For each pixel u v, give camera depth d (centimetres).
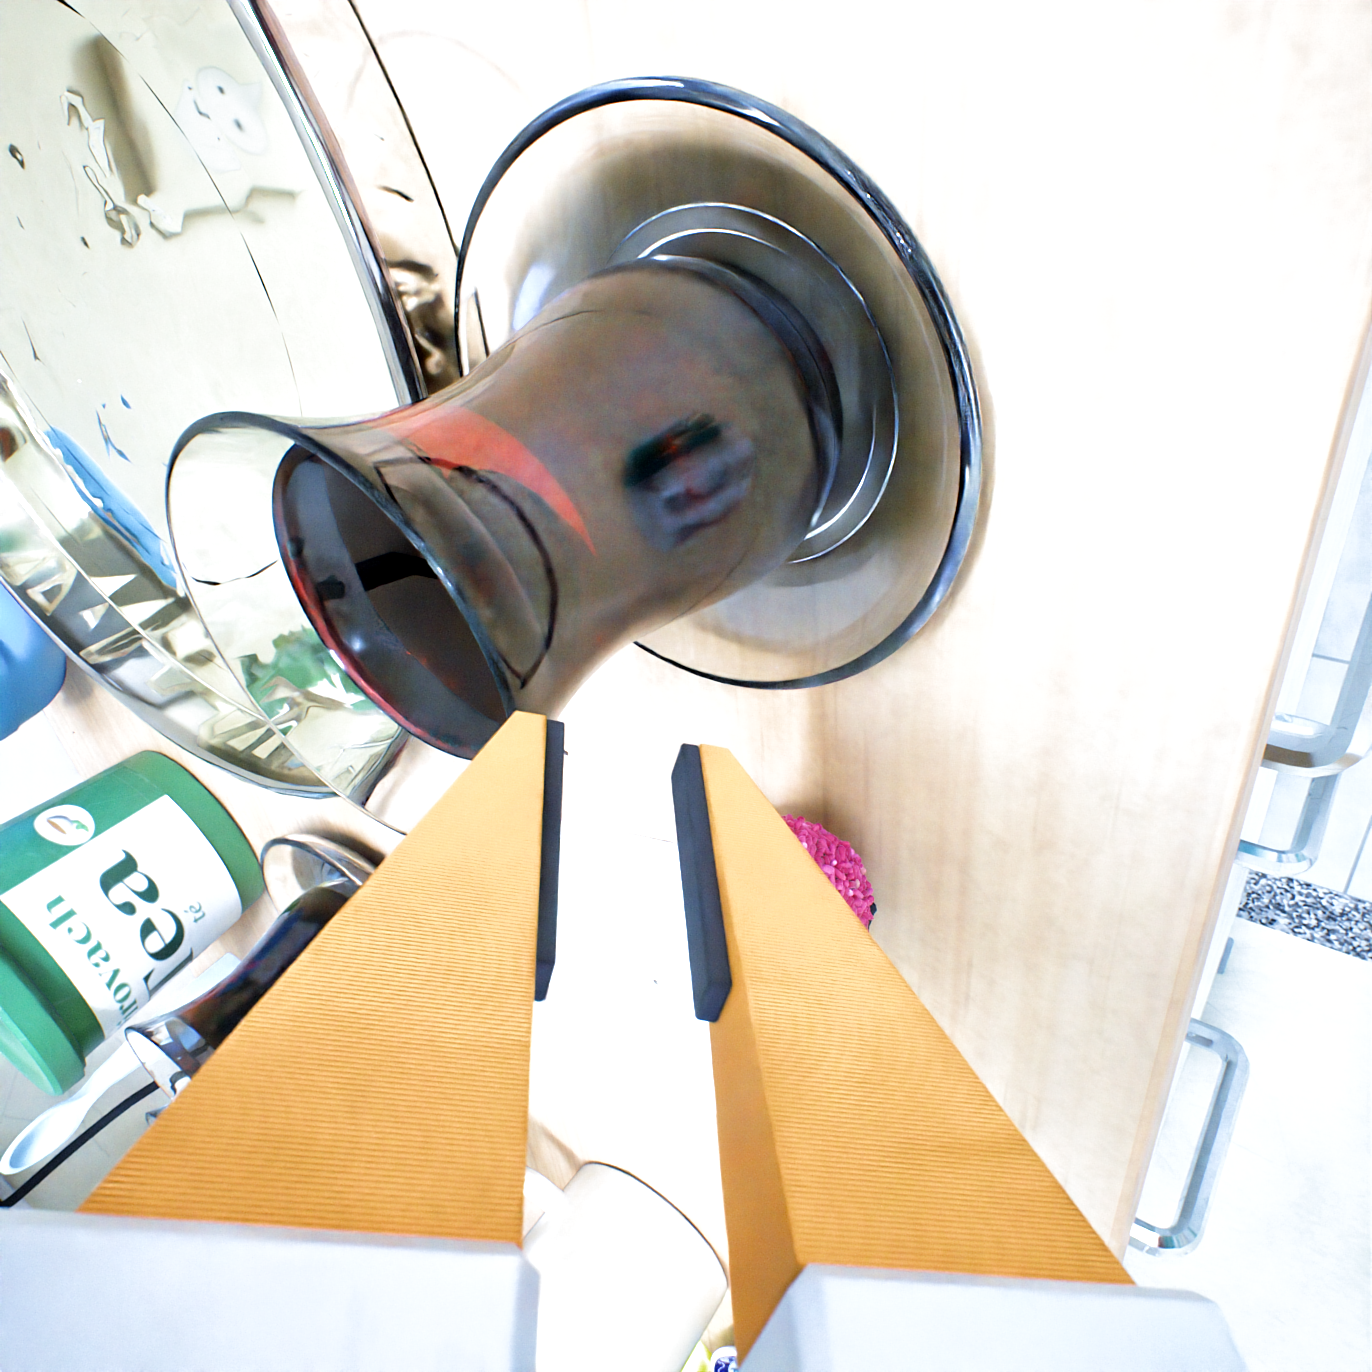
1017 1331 5.9
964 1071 7.8
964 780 20.8
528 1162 48.8
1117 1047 22.3
